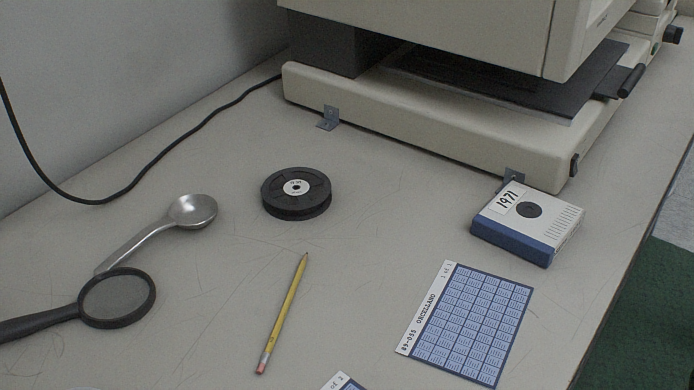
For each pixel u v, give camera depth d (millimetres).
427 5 792
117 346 668
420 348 657
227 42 1079
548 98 877
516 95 885
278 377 635
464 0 759
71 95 865
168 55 982
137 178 888
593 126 873
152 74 969
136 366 648
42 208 850
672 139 943
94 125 913
